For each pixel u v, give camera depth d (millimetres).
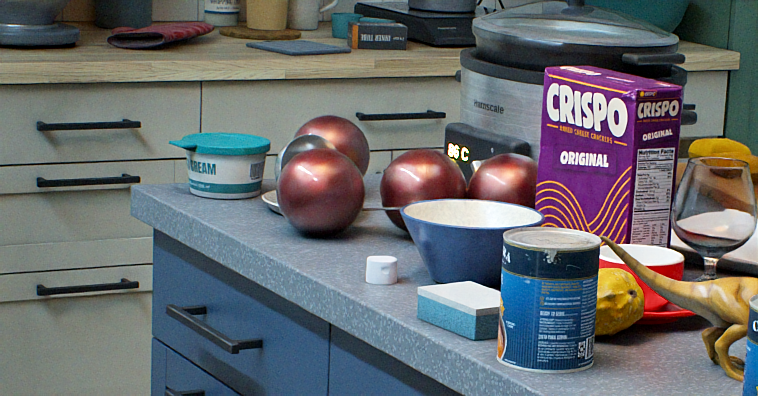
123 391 3883
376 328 1967
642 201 2084
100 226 3784
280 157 2379
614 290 1877
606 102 2081
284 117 3923
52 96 3673
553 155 2174
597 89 2093
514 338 1781
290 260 2152
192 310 2378
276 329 2221
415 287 2064
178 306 2462
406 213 2100
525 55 2368
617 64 2338
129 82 3744
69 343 3804
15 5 3776
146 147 3789
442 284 1949
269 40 4157
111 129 3745
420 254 2089
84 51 3809
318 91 3949
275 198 2434
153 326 2538
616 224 2090
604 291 1877
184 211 2371
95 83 3710
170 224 2405
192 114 3822
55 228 3740
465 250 2041
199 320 2316
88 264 3780
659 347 1885
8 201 3682
